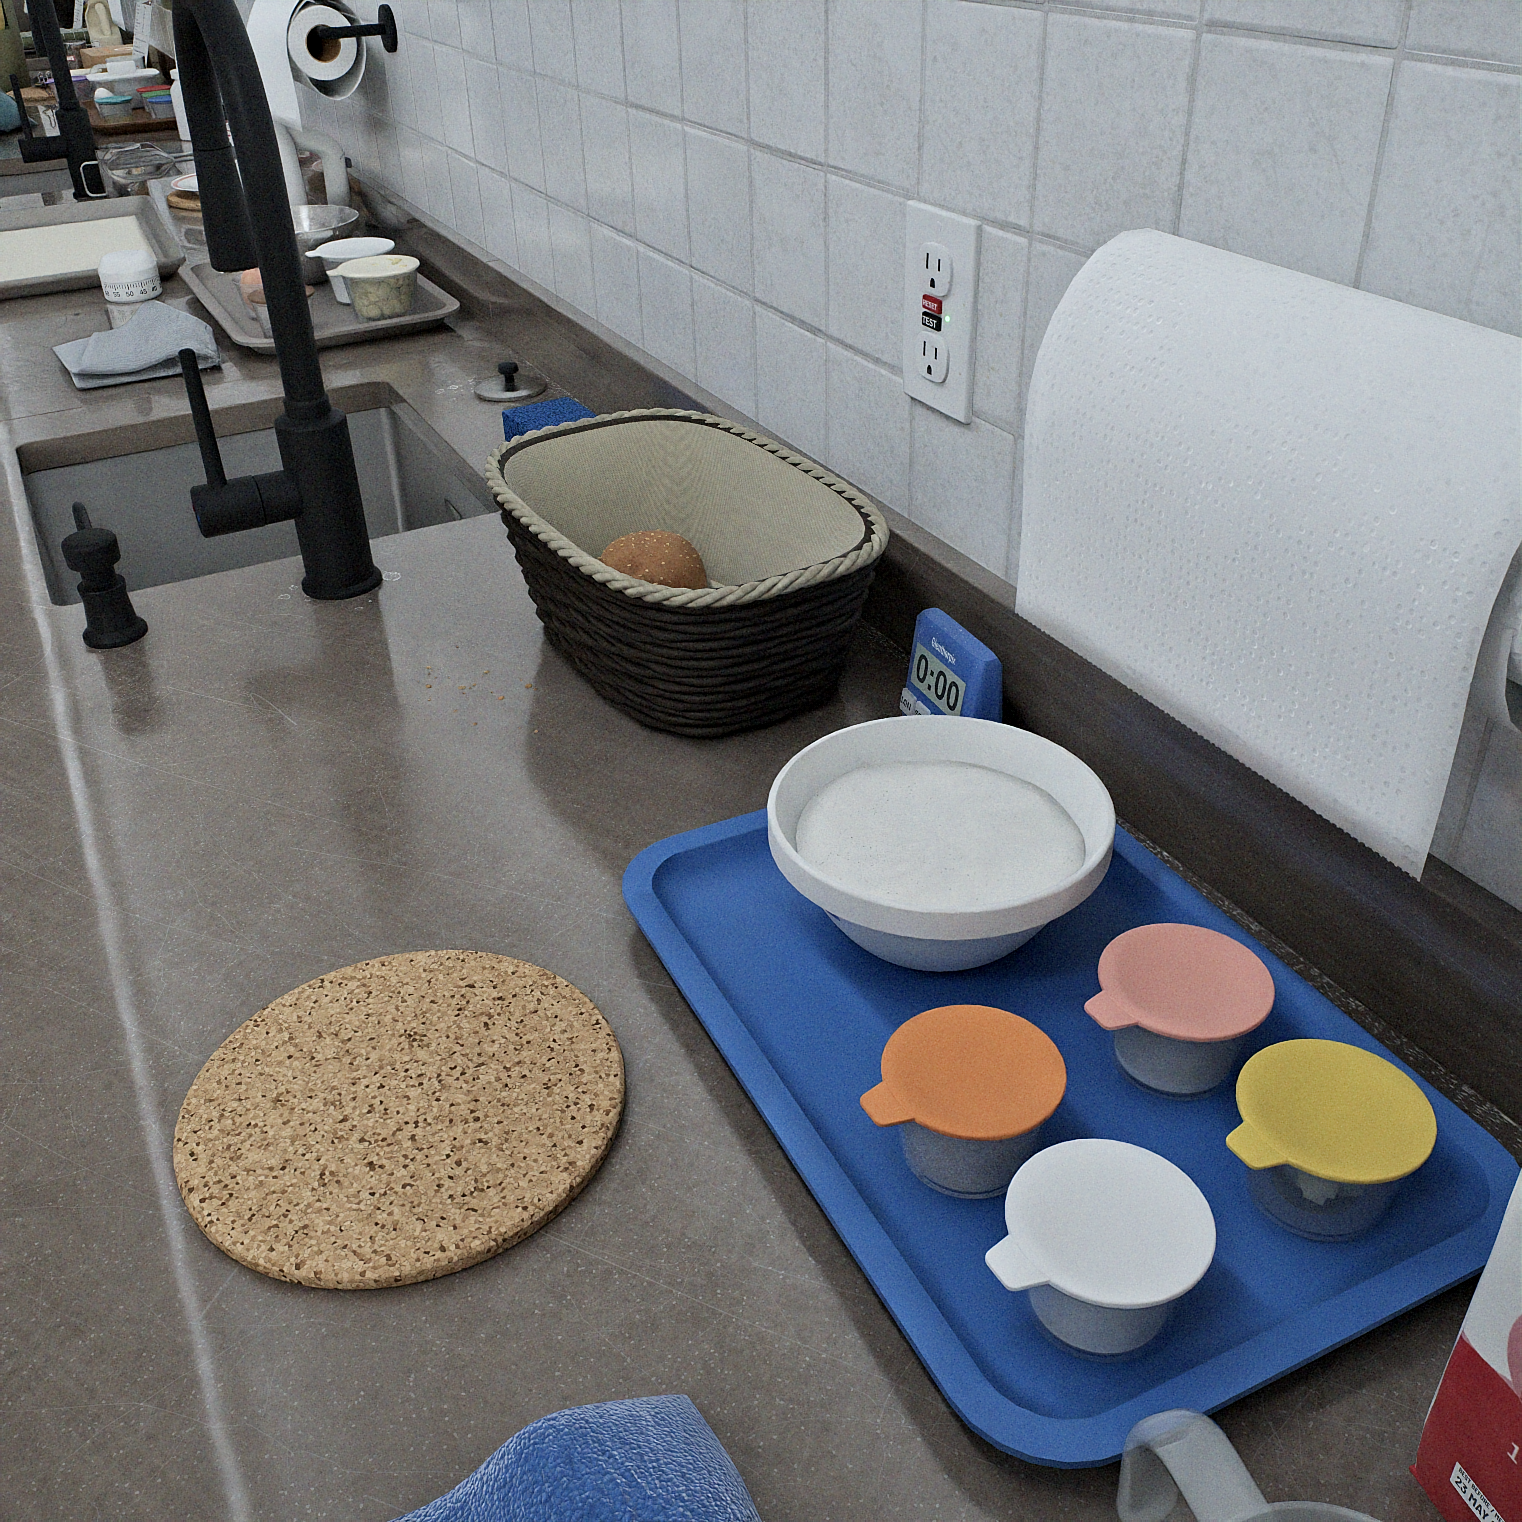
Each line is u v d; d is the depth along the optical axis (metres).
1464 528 0.420
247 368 1.518
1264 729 0.515
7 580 1.091
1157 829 0.765
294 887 0.760
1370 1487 0.471
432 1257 0.547
